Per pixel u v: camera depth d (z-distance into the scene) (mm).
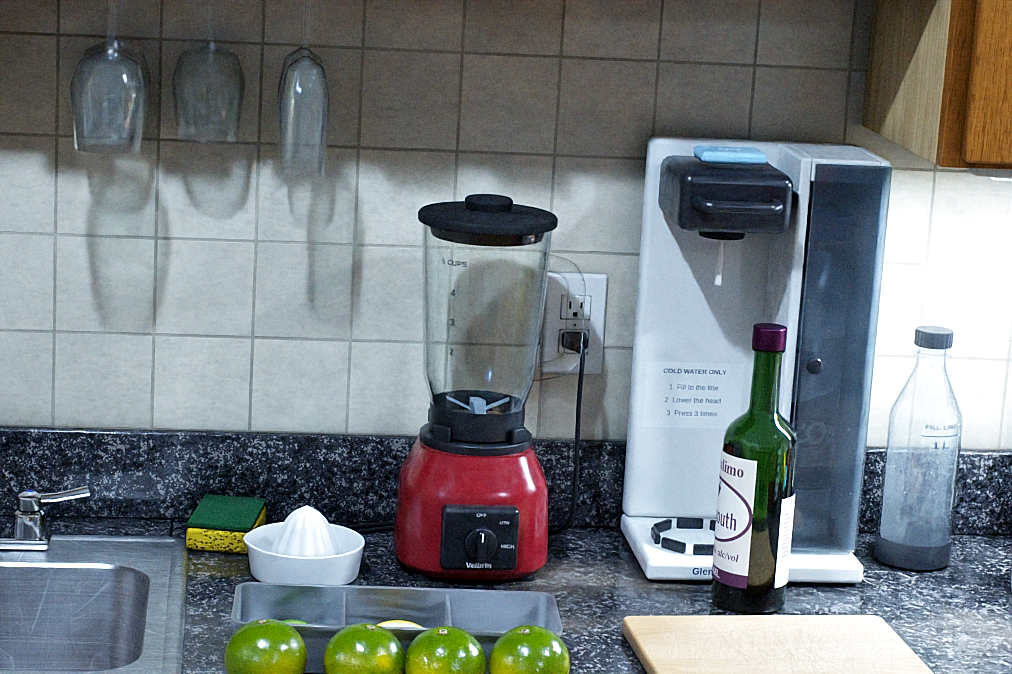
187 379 2561
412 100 2519
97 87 2478
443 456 2410
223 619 2278
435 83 2517
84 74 2474
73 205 2504
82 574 2410
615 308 2596
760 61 2551
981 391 2667
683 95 2550
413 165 2535
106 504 2570
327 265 2549
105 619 2419
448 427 2420
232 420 2577
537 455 2612
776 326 2349
